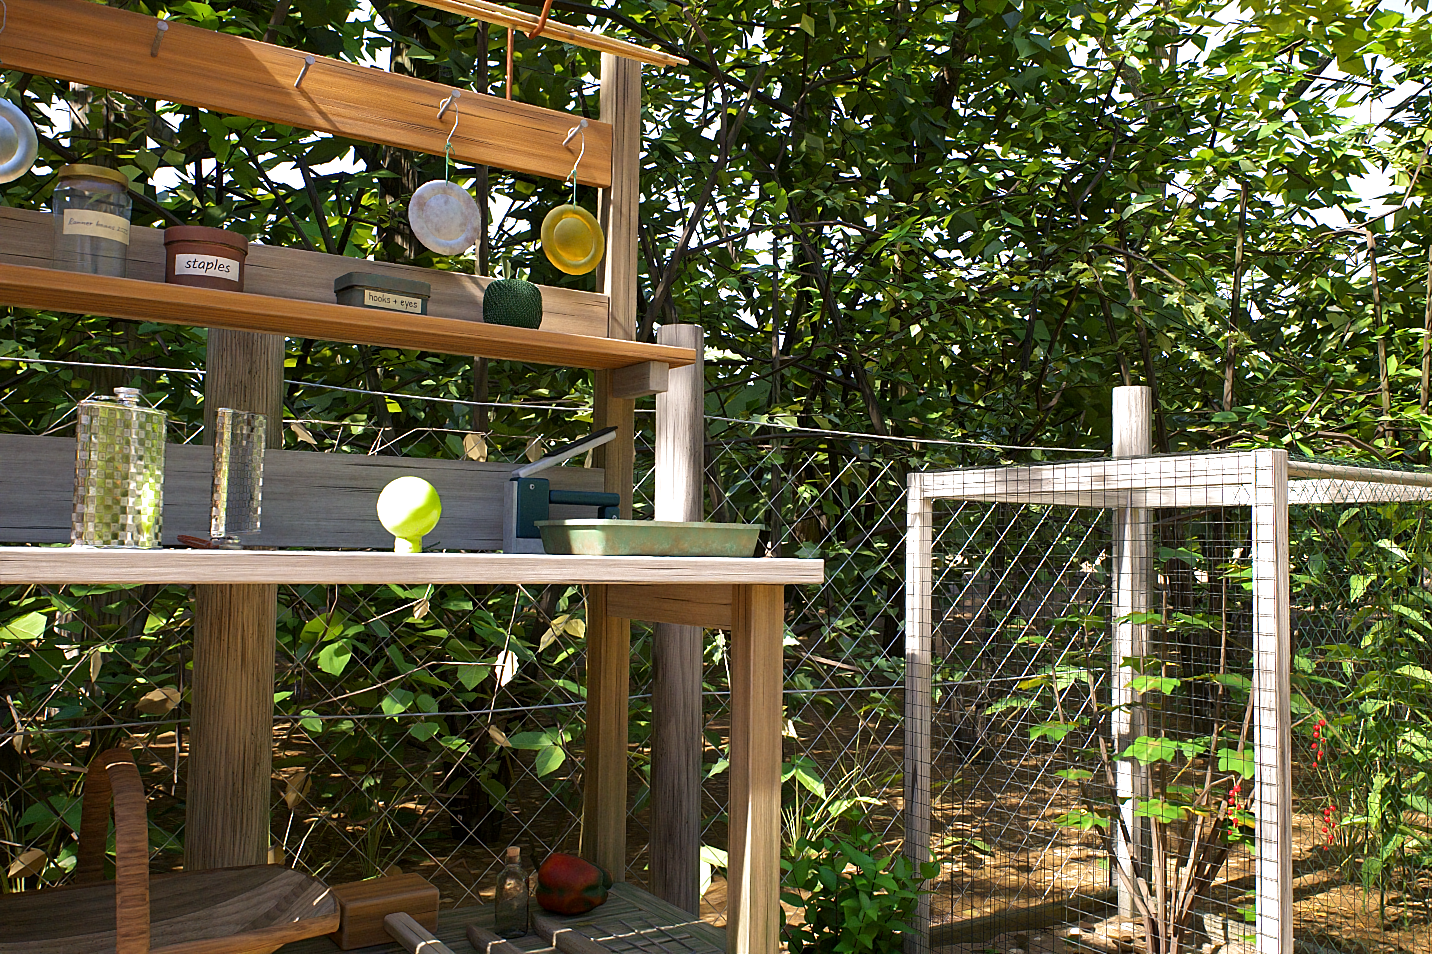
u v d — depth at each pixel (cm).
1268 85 486.4
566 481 163.5
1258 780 141.2
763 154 488.4
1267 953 139.3
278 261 143.9
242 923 125.0
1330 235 445.8
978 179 385.4
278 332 143.6
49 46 131.6
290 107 145.4
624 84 171.0
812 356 644.6
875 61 505.1
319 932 113.3
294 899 125.5
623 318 169.3
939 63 622.1
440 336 144.2
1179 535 417.7
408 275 152.6
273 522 142.4
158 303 127.2
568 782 314.7
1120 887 218.4
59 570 95.7
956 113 656.2
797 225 292.7
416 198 149.8
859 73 504.2
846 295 576.6
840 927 166.7
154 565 99.4
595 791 164.9
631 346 156.3
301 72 143.1
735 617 138.1
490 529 157.2
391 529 117.1
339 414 302.4
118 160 409.3
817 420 248.9
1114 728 240.7
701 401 186.5
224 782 146.3
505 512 153.1
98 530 101.6
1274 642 140.3
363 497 148.3
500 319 150.4
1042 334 513.0
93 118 265.0
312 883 126.2
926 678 188.7
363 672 249.3
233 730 146.9
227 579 102.5
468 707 272.7
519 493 152.2
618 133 170.1
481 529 156.5
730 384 361.8
